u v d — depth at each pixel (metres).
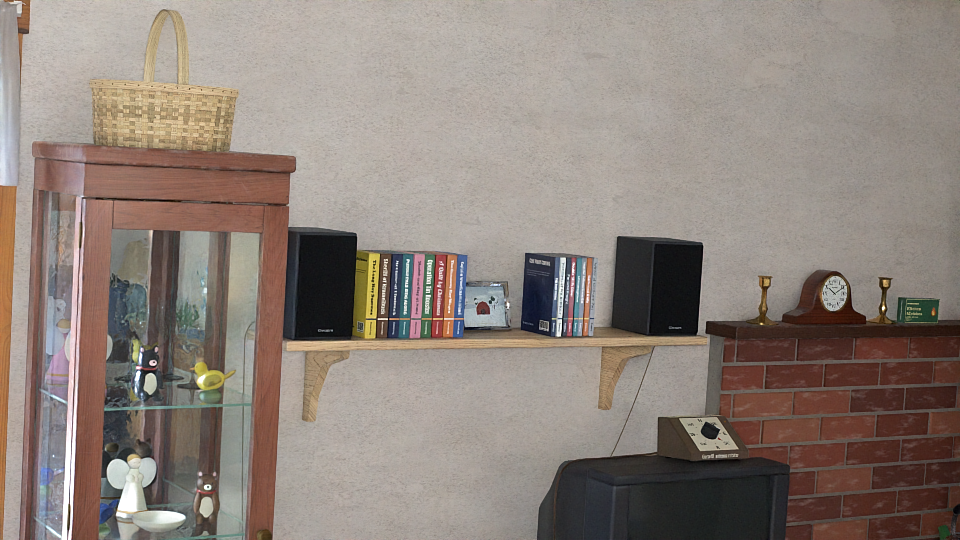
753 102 4.442
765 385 4.479
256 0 3.669
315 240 3.571
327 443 3.861
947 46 4.806
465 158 3.988
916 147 4.777
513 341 3.849
